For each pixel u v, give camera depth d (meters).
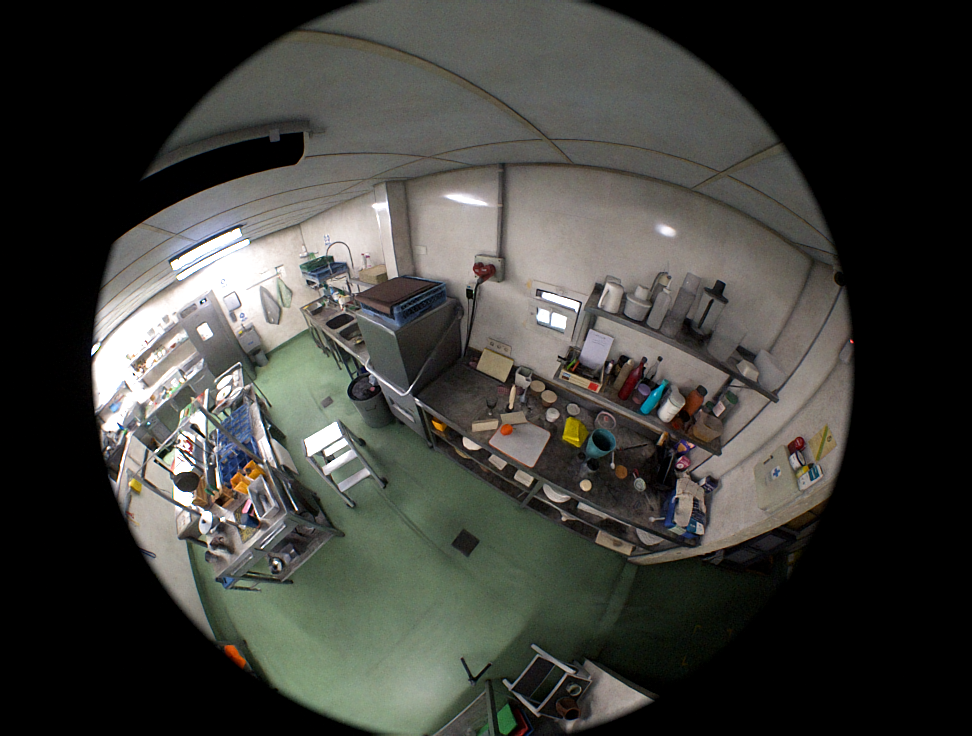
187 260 0.625
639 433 1.366
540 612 1.026
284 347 3.954
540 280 1.300
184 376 1.799
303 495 1.234
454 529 1.653
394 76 0.158
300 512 1.430
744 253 0.452
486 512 1.780
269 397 2.789
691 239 0.624
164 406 1.376
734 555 0.689
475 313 1.804
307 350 3.822
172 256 0.483
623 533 1.119
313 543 1.237
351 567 1.269
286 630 0.579
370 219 1.894
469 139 0.558
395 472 2.077
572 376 1.176
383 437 2.407
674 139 0.217
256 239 2.551
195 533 0.552
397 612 1.019
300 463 2.014
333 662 0.495
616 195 0.748
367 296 1.369
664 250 0.749
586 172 0.760
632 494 1.025
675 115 0.134
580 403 1.603
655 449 1.239
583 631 0.816
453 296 1.844
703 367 0.864
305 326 4.293
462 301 1.815
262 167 0.223
